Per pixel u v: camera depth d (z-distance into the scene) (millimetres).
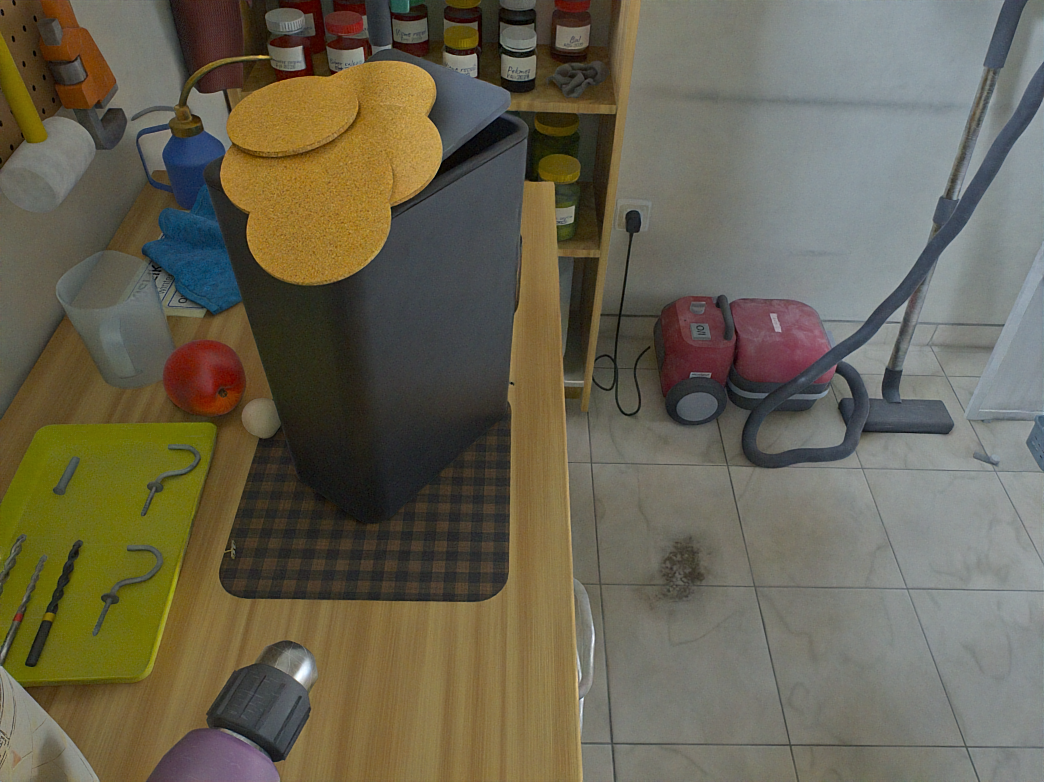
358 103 565
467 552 717
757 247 2045
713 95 1756
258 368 871
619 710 1515
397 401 645
